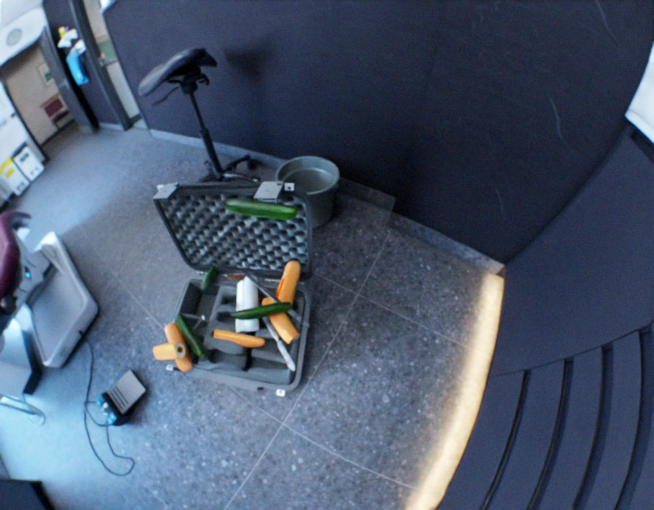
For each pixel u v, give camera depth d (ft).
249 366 2.510
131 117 7.293
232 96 3.686
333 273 3.386
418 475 1.906
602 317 0.972
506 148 1.924
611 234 1.064
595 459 0.489
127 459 1.828
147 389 2.407
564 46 0.814
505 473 1.091
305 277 2.693
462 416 2.244
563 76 1.024
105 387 2.330
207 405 2.377
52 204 4.852
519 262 2.643
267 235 2.288
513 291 2.532
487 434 1.632
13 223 1.983
